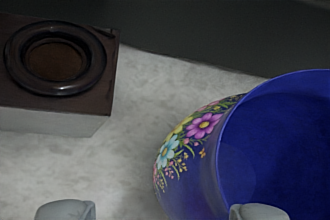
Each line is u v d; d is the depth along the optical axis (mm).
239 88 291
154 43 259
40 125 207
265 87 164
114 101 263
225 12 208
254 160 271
